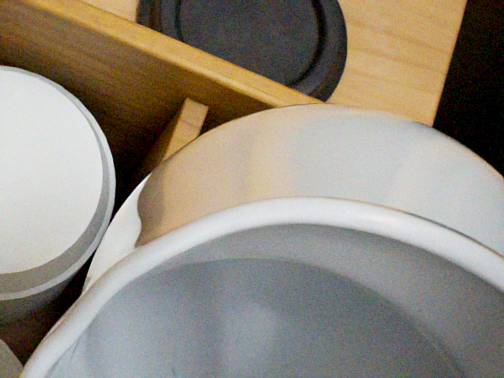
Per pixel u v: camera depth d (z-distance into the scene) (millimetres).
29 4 349
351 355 216
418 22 524
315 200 110
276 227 118
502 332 115
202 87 361
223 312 222
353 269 124
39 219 369
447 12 528
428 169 172
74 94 403
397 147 175
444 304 119
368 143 175
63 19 350
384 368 214
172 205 166
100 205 378
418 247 108
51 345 132
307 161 168
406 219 108
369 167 167
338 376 217
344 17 516
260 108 360
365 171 166
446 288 117
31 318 438
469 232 162
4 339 434
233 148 179
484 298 114
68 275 379
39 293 379
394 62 515
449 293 117
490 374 120
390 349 214
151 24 487
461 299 116
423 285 119
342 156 169
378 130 180
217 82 354
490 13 819
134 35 351
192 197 164
